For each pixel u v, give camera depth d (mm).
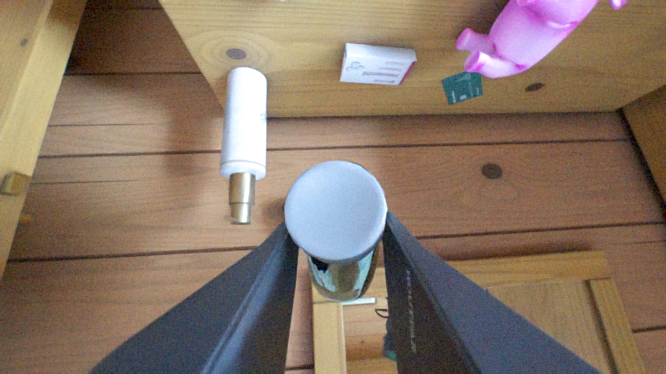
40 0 334
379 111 467
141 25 531
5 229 270
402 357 75
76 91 475
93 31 519
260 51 318
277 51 320
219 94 393
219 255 405
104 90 480
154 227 411
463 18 291
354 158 471
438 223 444
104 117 463
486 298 53
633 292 430
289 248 85
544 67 379
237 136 310
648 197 487
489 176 478
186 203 426
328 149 473
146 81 491
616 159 509
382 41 316
